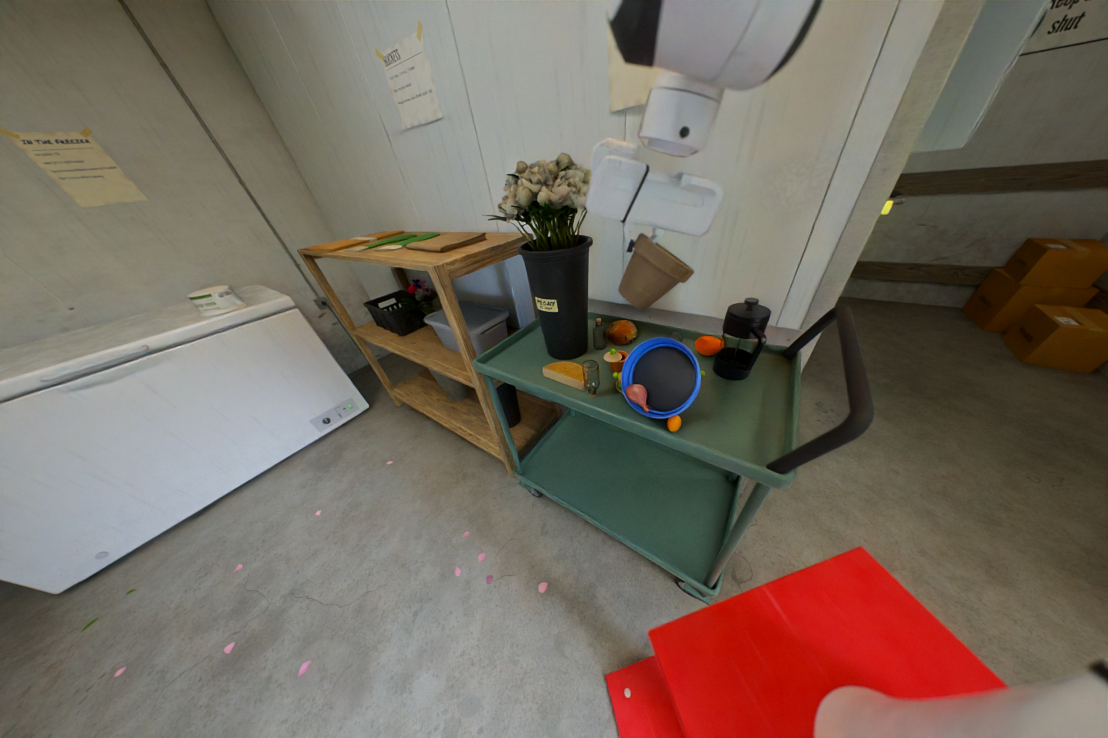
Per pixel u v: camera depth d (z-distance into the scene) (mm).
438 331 1280
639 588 1010
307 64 1283
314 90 1353
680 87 317
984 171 1920
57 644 1051
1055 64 1626
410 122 1126
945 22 436
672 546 929
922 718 204
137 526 1281
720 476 1112
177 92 1465
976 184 1964
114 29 1298
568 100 780
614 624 937
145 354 1191
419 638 959
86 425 1112
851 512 1143
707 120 338
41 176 1254
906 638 324
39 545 1097
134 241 1476
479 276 1417
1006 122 1798
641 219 425
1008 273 1988
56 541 1125
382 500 1406
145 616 1096
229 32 1483
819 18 496
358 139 1367
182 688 917
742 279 779
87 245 1378
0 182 1193
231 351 1375
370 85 1144
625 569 1062
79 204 1334
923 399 1580
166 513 1341
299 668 928
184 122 1503
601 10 646
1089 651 789
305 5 1109
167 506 1338
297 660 945
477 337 1144
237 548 1281
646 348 659
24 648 1051
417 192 1336
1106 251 1629
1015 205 1937
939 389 1628
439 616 1003
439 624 984
